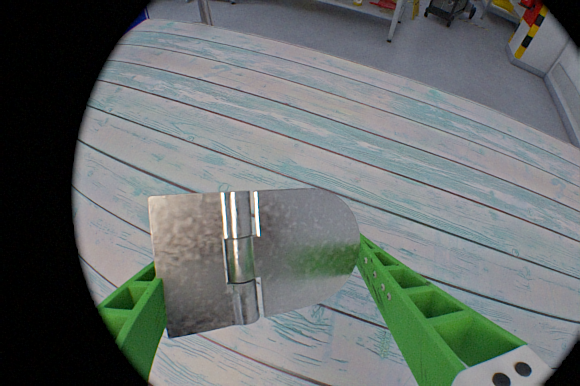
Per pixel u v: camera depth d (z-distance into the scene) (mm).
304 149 362
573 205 391
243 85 425
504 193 376
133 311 55
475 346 66
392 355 231
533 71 2489
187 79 416
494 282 290
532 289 291
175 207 74
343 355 226
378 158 375
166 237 73
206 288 79
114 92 375
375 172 358
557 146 484
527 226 347
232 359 208
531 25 2153
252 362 210
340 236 105
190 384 189
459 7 2753
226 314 82
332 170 348
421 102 476
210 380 195
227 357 209
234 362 207
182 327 74
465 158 406
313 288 99
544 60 2345
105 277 221
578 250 337
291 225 94
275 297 91
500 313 269
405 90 491
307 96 432
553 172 430
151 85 396
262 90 424
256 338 222
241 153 340
